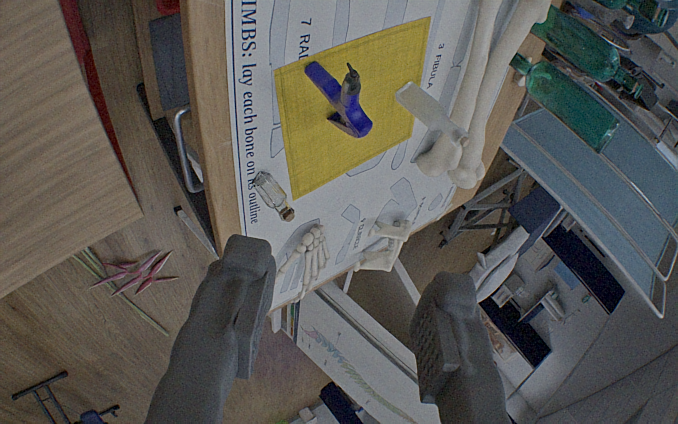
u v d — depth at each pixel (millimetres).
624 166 2203
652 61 3203
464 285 129
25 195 361
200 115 333
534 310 6400
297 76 365
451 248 4649
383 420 1041
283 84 362
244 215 473
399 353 764
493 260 2959
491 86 550
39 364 1577
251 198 459
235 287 120
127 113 1090
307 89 385
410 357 759
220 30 282
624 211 1967
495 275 2980
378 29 379
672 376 3363
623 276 4684
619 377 5109
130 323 1860
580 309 5635
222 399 97
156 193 1400
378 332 789
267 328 2990
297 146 440
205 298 114
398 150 580
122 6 835
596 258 5029
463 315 127
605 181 2111
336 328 896
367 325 798
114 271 1531
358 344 855
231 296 116
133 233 1460
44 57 279
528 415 7398
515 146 1987
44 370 1636
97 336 1753
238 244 126
